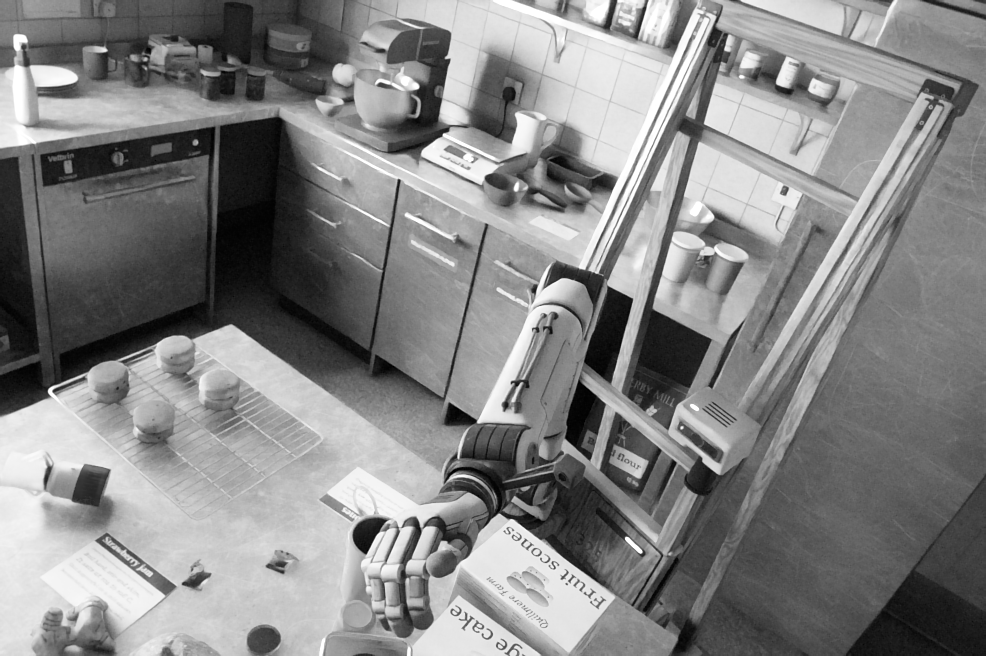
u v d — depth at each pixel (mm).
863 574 1955
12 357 2354
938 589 2350
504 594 1007
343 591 1051
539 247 2277
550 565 1068
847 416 1847
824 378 1383
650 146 1367
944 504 1777
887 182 1093
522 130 2697
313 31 3391
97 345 2706
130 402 1272
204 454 1236
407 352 2776
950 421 1710
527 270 2340
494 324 2489
